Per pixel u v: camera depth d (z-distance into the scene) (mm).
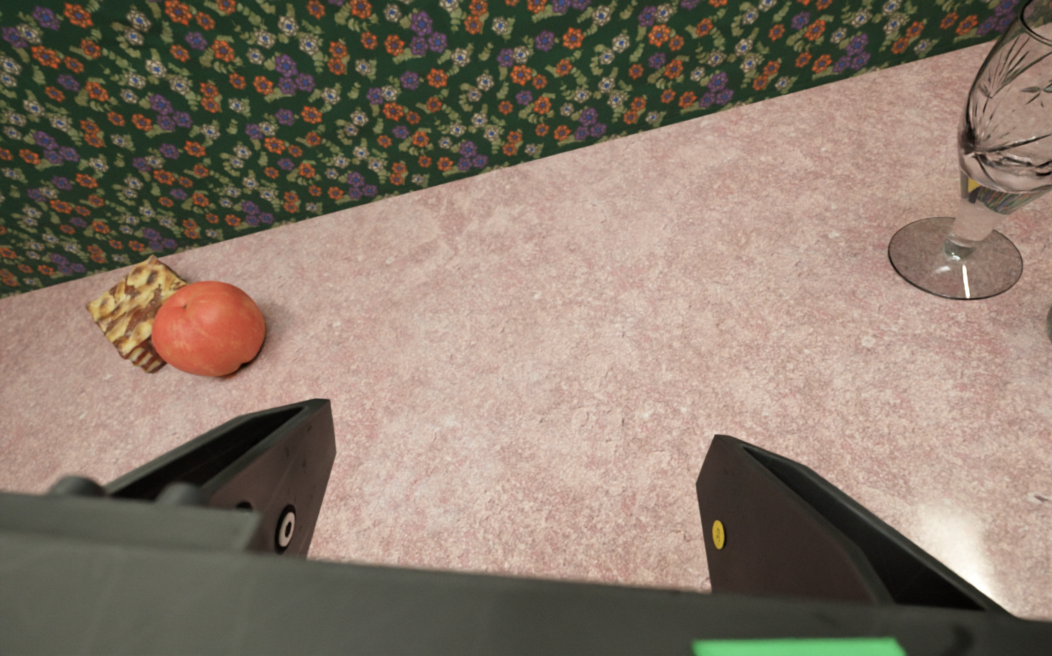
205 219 563
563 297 426
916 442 302
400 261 499
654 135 514
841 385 331
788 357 350
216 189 534
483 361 408
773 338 360
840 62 479
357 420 405
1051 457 281
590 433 353
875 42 467
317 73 447
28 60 420
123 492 72
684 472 323
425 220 525
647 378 366
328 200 557
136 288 514
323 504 371
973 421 301
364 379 427
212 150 498
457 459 366
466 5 414
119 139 481
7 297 634
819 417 323
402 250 507
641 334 388
